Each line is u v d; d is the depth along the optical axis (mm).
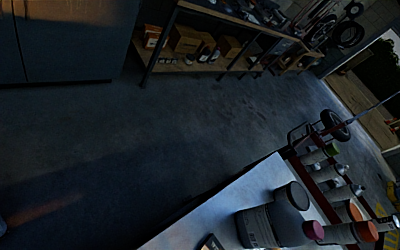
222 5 1482
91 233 1019
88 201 1090
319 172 957
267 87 3342
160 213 1267
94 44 1151
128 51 1947
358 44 5029
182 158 1597
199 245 459
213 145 1871
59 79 1241
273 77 3774
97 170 1203
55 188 1040
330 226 653
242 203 598
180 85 2096
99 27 1073
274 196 683
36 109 1200
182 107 1926
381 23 4590
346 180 1174
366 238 555
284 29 2234
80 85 1455
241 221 524
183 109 1918
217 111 2198
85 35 1072
